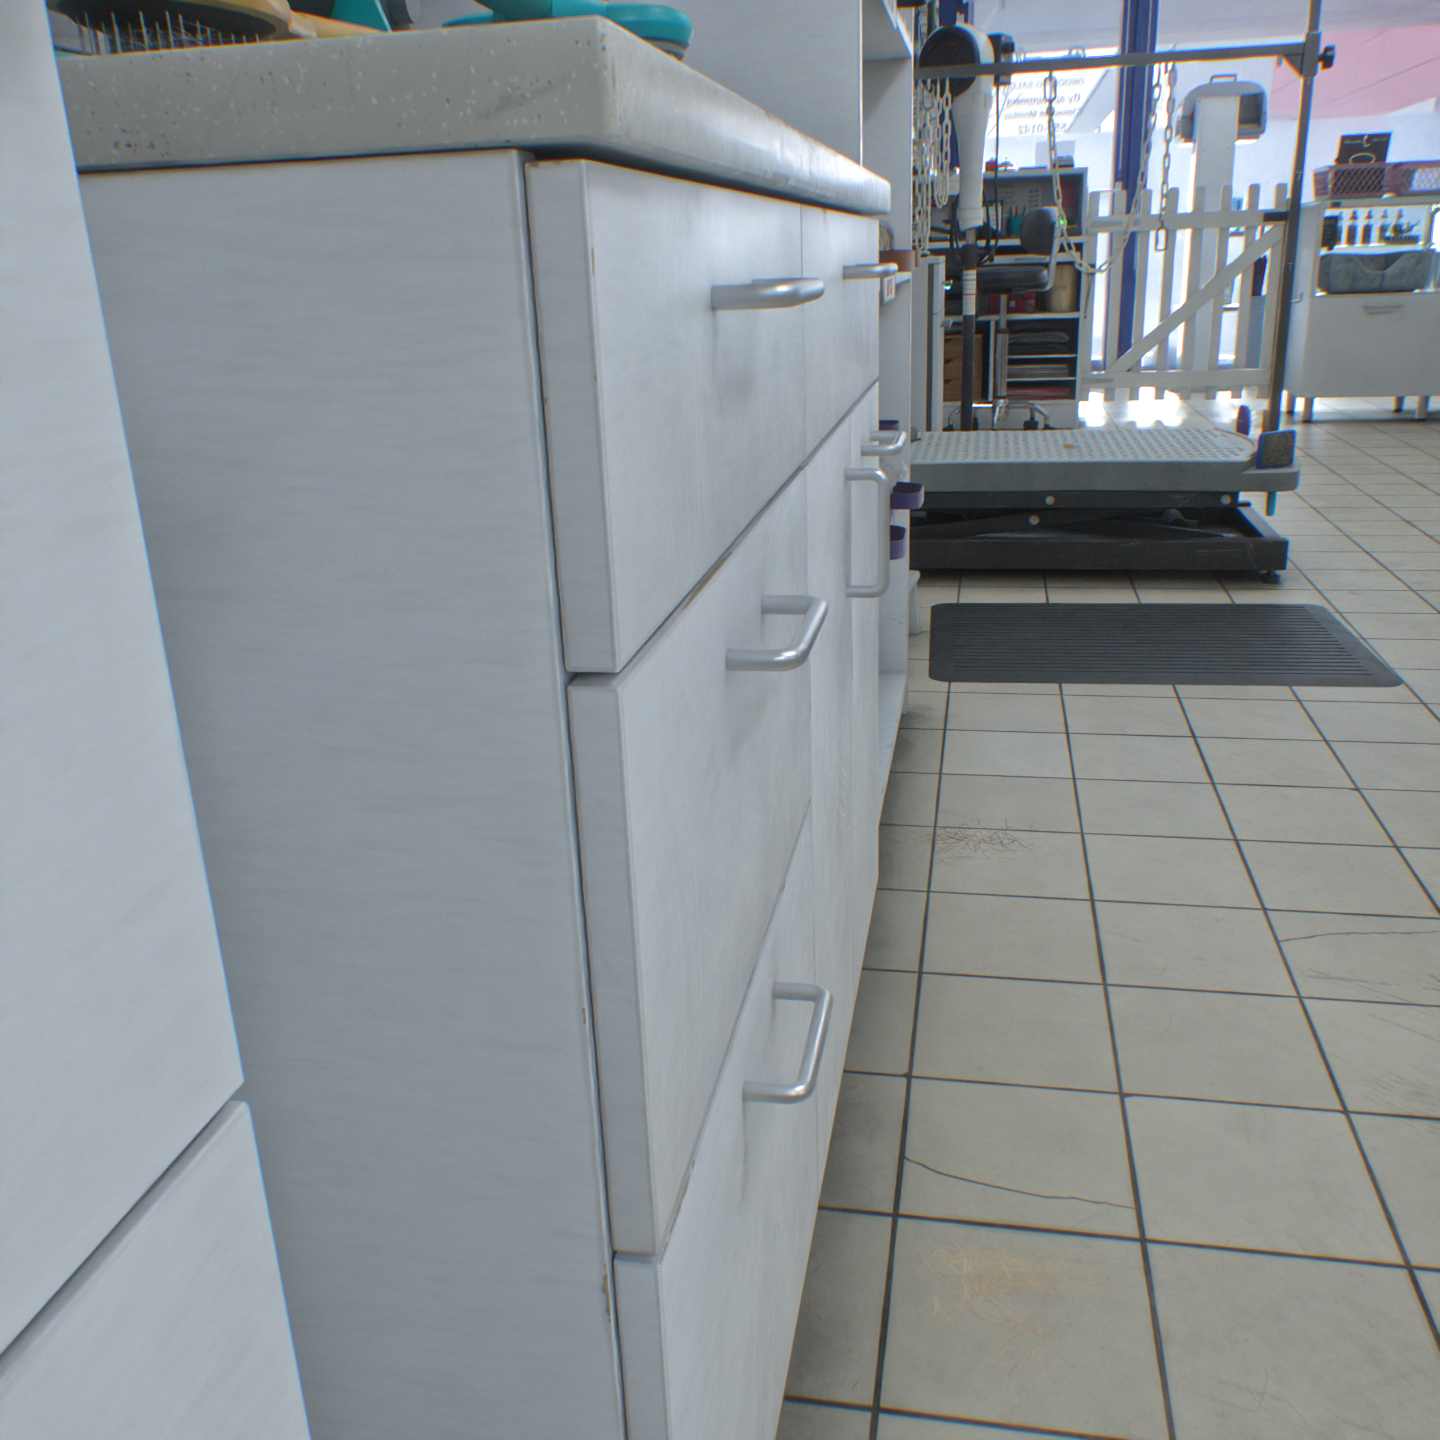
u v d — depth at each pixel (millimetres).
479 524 401
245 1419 277
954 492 3204
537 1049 462
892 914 1651
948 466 3177
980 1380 968
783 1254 815
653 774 457
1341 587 3073
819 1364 988
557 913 442
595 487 392
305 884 458
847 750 1123
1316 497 4121
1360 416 5859
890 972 1519
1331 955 1516
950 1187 1168
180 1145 252
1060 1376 969
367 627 420
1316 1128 1225
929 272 4248
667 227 456
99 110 377
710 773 554
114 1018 232
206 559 423
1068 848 1810
